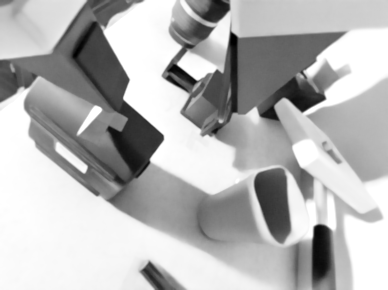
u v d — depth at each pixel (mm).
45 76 64
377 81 379
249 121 377
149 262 191
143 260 202
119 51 289
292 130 263
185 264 221
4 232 160
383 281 218
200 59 376
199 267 227
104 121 138
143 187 231
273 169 201
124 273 190
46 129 142
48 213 179
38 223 173
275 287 266
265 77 51
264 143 374
